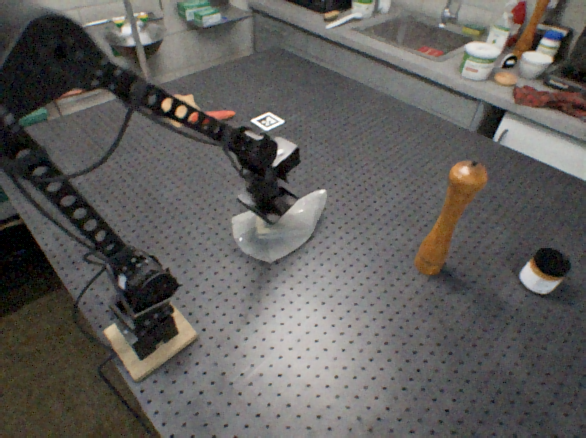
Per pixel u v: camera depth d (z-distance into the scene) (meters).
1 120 0.338
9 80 0.329
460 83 1.536
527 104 1.399
